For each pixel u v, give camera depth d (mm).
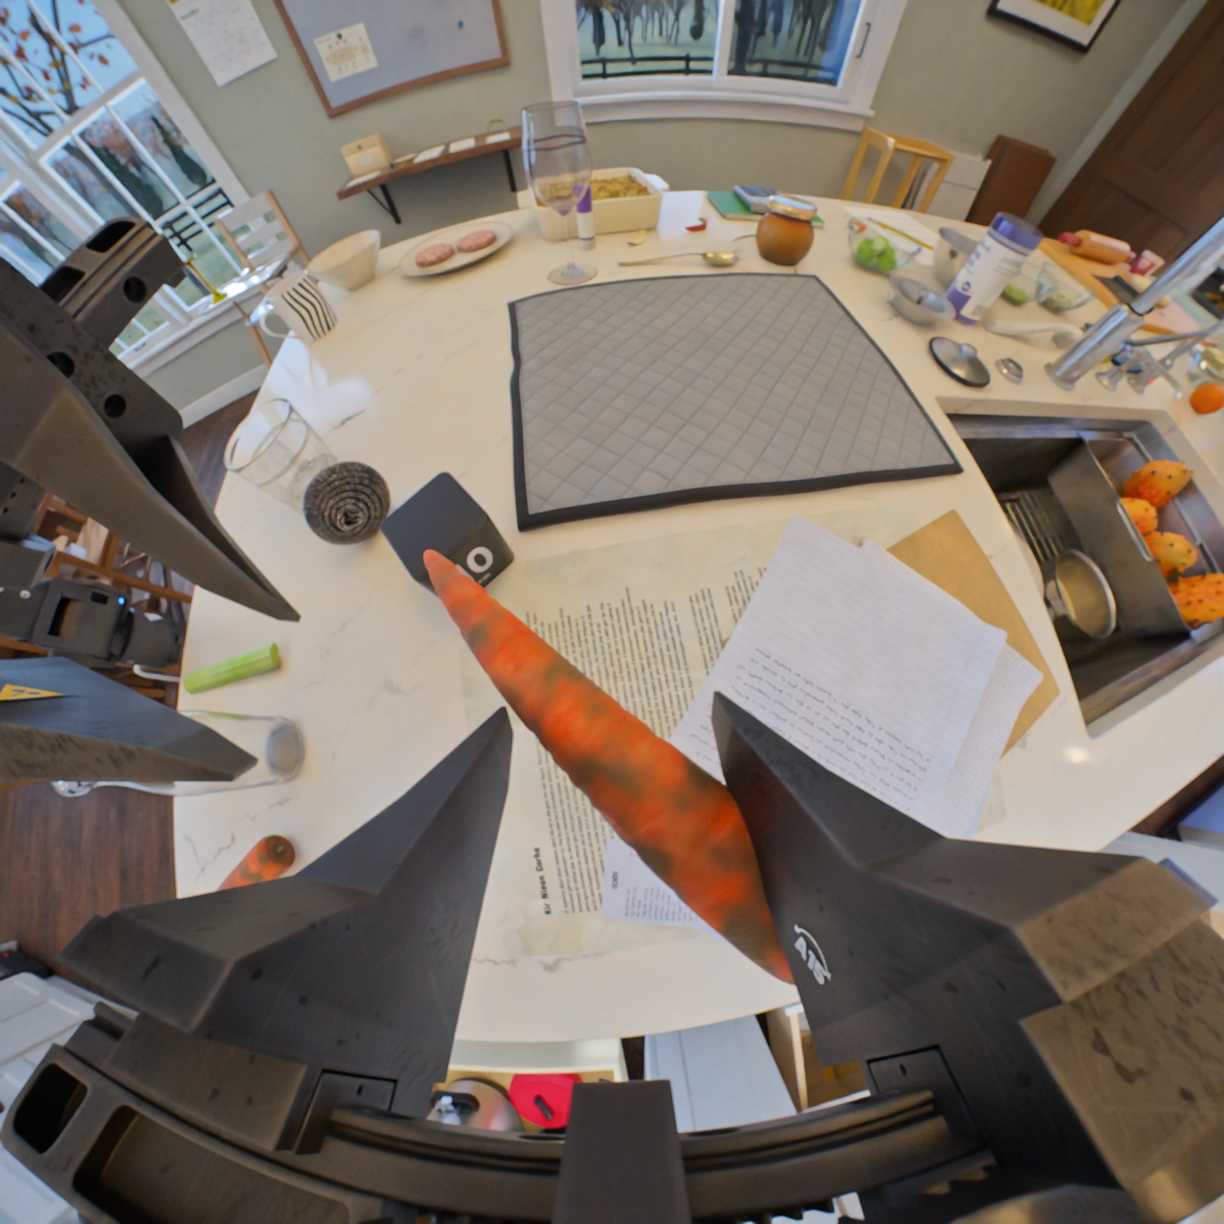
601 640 265
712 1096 410
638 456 303
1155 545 305
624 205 424
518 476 302
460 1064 577
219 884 213
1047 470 494
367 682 266
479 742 77
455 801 61
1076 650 431
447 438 336
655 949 195
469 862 63
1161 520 349
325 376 404
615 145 1168
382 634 278
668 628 265
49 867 942
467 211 1366
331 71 674
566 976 192
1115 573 366
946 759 210
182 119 608
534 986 190
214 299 984
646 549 284
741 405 319
